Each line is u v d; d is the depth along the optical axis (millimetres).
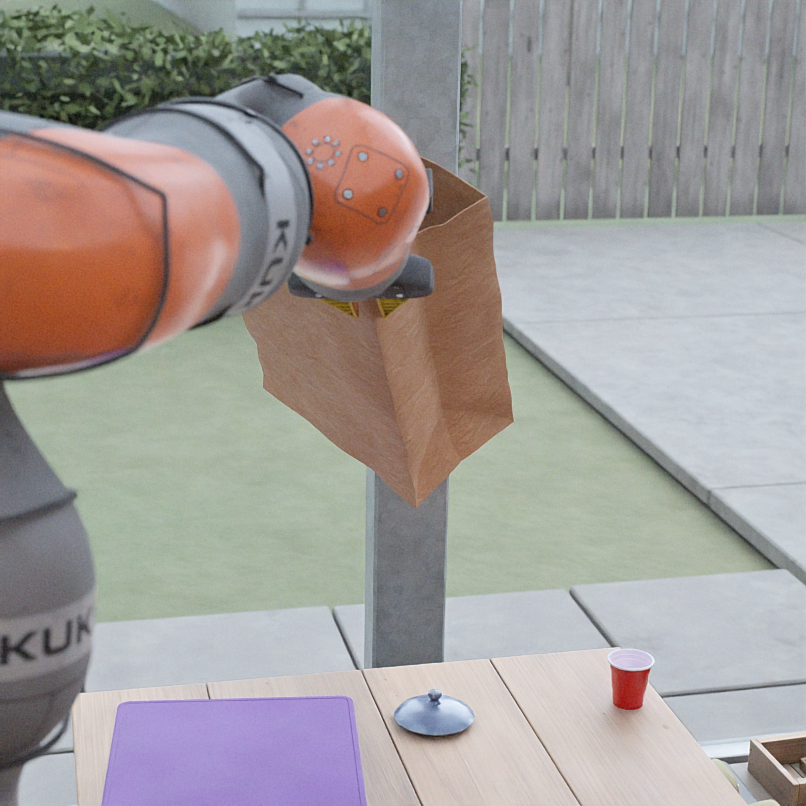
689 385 5694
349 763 1620
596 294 7049
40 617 820
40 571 818
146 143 839
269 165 973
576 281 7294
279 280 1007
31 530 820
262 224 954
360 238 1107
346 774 1599
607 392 5590
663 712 1741
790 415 5369
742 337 6368
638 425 5231
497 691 1781
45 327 761
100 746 1647
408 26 1911
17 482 832
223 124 964
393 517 2091
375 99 1956
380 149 1102
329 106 1134
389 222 1113
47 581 821
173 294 797
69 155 771
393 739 1675
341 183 1093
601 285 7224
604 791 1580
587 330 6429
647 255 7893
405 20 1908
